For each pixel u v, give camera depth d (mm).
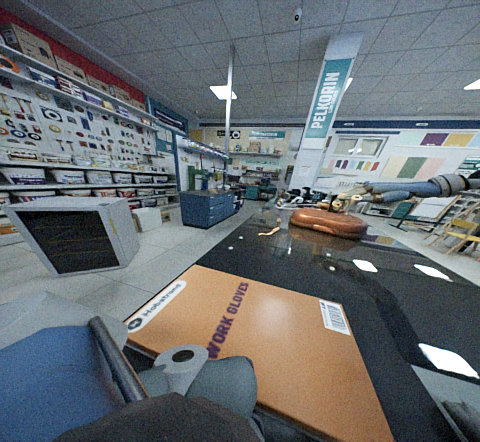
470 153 4269
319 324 157
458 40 2085
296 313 168
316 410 97
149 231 2185
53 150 2944
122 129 3953
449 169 4537
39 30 2487
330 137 5017
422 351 168
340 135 4950
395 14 1850
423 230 3809
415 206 3525
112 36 2548
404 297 251
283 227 571
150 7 2033
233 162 6329
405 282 294
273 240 439
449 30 1971
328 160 5327
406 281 297
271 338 139
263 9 1930
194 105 4857
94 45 2777
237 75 3231
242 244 393
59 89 2685
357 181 5354
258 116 5247
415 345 174
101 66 3270
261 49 2527
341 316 169
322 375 115
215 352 124
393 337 181
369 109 4104
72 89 2791
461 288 291
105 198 1306
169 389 53
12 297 968
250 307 170
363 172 5187
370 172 5130
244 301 178
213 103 4602
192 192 2222
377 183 445
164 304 164
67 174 1843
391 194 403
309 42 2322
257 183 6256
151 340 128
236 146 5795
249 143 5575
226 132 3120
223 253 339
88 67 3112
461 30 1958
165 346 125
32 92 2560
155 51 2784
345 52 2208
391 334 184
